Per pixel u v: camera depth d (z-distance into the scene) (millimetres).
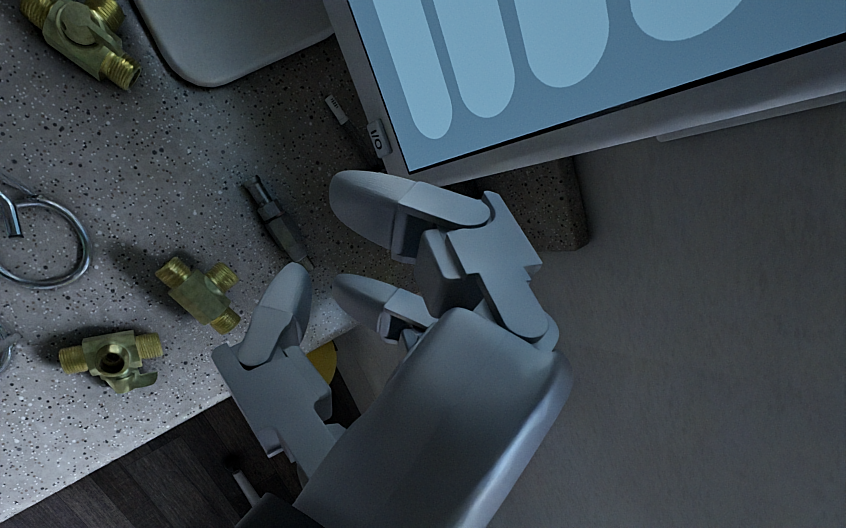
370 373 1077
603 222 350
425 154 238
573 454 555
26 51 272
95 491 1239
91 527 1258
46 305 306
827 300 259
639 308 365
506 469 93
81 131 292
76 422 331
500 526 905
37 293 303
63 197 296
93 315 319
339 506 97
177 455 1305
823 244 247
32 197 287
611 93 146
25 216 291
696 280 315
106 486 1248
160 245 325
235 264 349
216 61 300
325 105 347
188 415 364
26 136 281
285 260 363
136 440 351
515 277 117
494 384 97
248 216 344
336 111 345
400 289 190
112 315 324
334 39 338
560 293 428
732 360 325
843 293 251
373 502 95
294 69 333
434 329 110
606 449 497
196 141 319
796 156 237
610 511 555
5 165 281
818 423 299
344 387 1364
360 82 252
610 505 548
